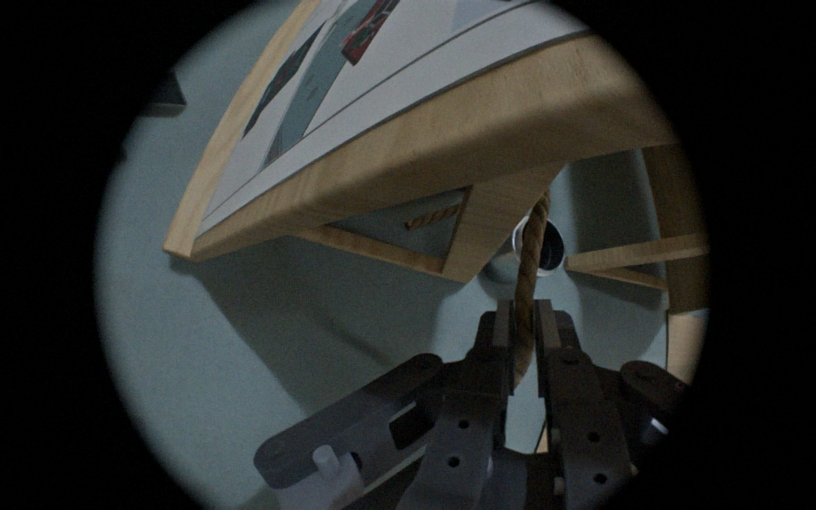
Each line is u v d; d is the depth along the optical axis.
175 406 0.138
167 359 0.142
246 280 0.164
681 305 0.256
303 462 0.060
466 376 0.076
